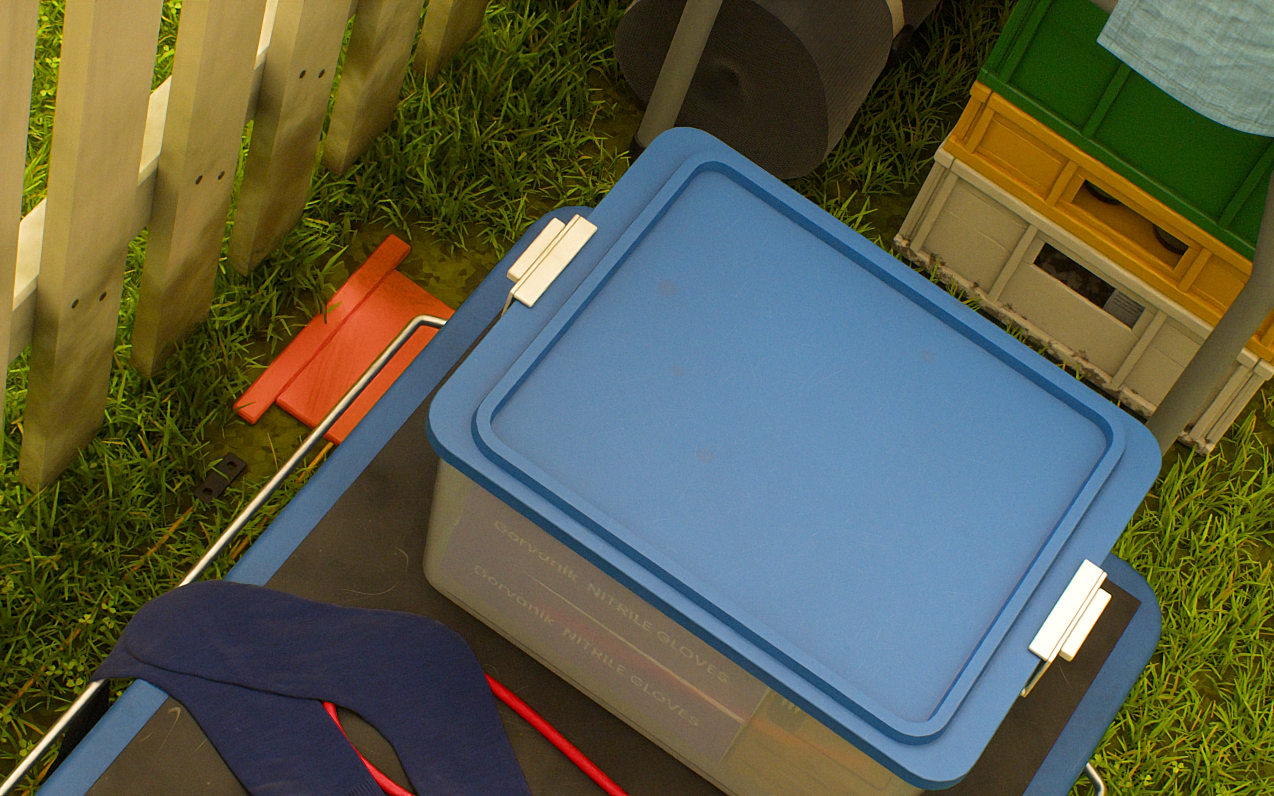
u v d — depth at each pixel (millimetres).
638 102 2329
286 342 2139
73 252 1740
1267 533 2252
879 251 1821
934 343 1794
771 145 2257
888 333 1790
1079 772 1891
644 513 1684
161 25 2247
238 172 2176
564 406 1709
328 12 1901
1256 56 1758
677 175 1805
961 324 1798
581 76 2296
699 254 1788
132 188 1766
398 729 1786
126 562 2017
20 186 1599
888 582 1697
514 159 2253
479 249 2221
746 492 1707
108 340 1902
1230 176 2057
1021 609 1701
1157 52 1801
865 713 1643
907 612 1690
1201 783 2123
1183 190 2092
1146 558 2214
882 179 2332
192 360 2061
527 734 1807
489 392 1702
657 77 2272
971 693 1672
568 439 1698
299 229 2125
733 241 1799
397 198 2227
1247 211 2071
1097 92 2073
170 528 2035
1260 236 1978
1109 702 1918
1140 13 1790
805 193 2320
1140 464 1783
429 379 1926
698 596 1657
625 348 1740
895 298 1805
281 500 2062
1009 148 2160
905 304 1804
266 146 1974
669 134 1831
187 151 1816
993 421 1774
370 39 2032
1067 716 1903
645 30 2245
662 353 1744
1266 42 1746
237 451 2082
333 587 1829
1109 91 2058
